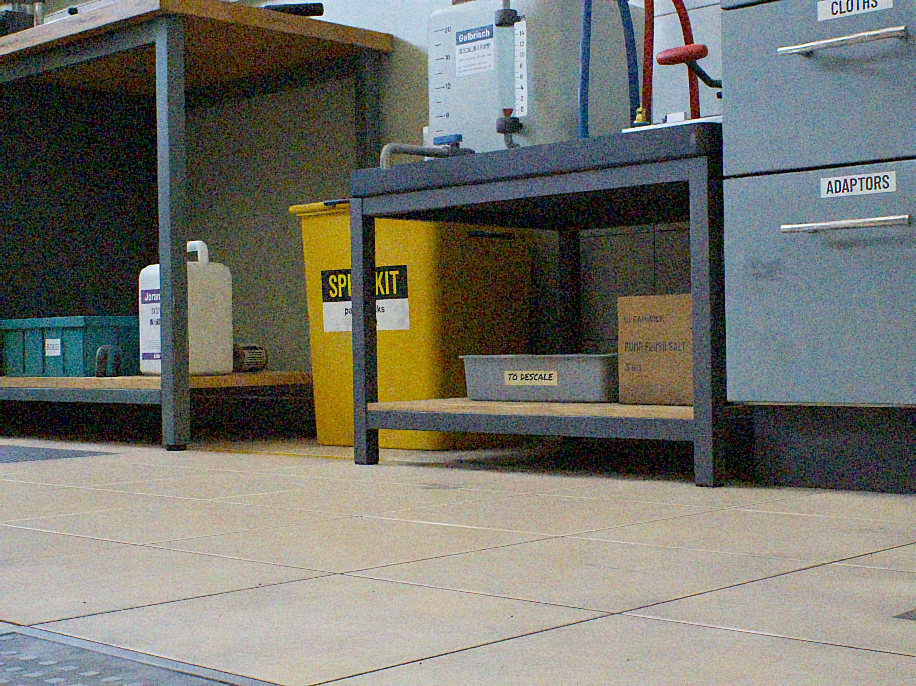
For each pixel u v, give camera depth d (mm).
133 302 3702
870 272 1775
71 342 3146
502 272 2799
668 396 2102
